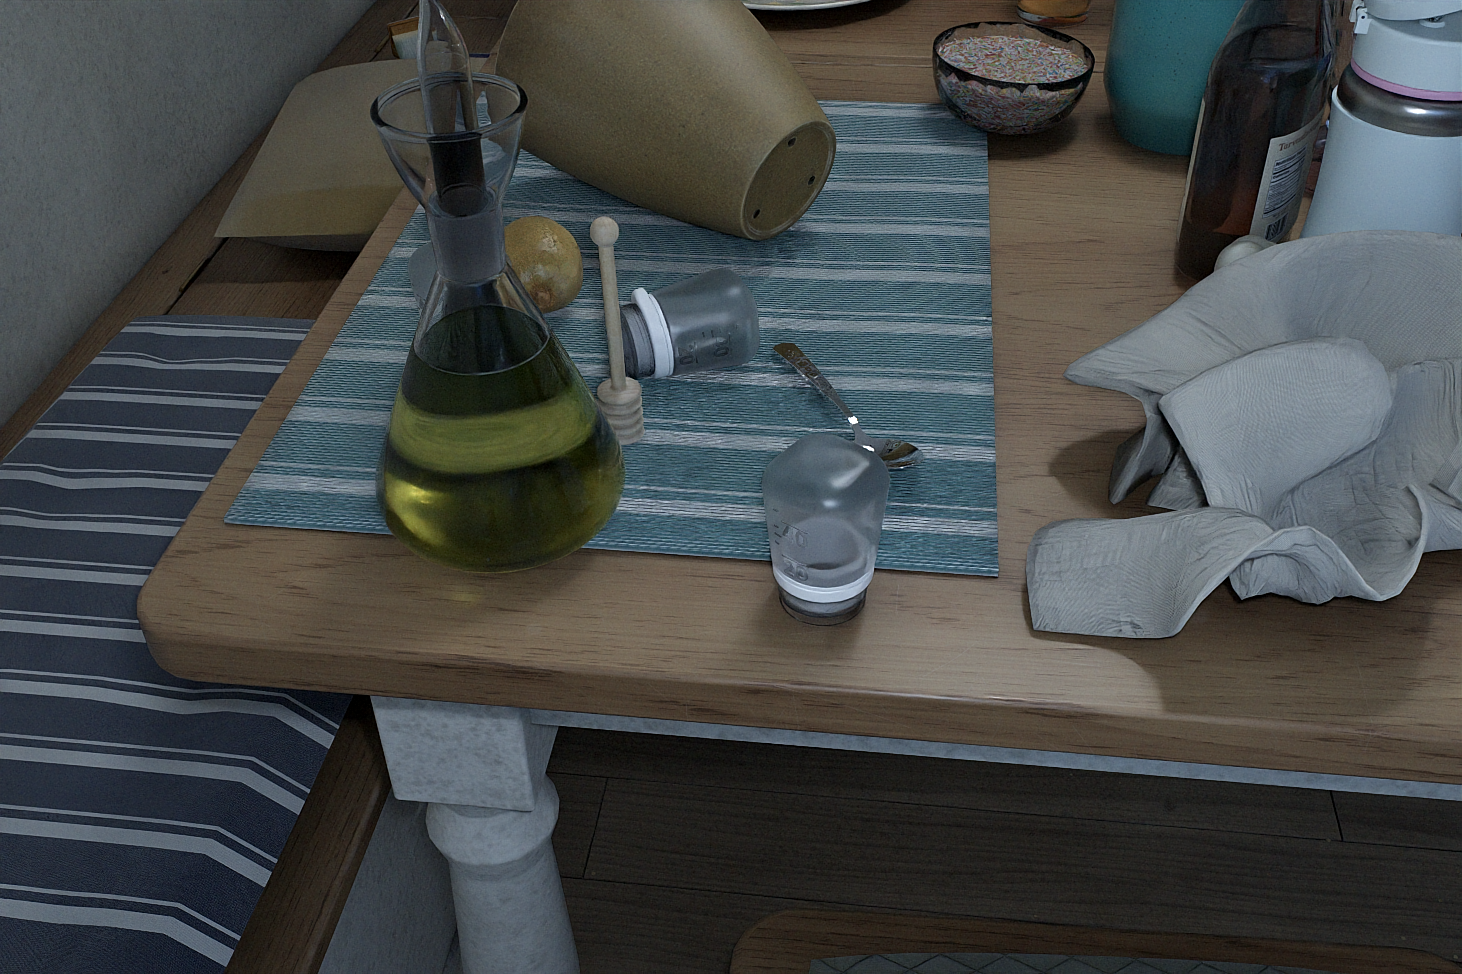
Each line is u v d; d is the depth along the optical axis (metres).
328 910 0.847
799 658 0.561
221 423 1.135
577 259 0.744
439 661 0.567
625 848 1.433
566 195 0.864
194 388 1.174
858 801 1.473
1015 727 0.548
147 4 1.427
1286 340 0.635
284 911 0.846
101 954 0.763
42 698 0.907
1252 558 0.535
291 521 0.628
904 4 1.103
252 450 0.674
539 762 0.723
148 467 1.092
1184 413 0.561
